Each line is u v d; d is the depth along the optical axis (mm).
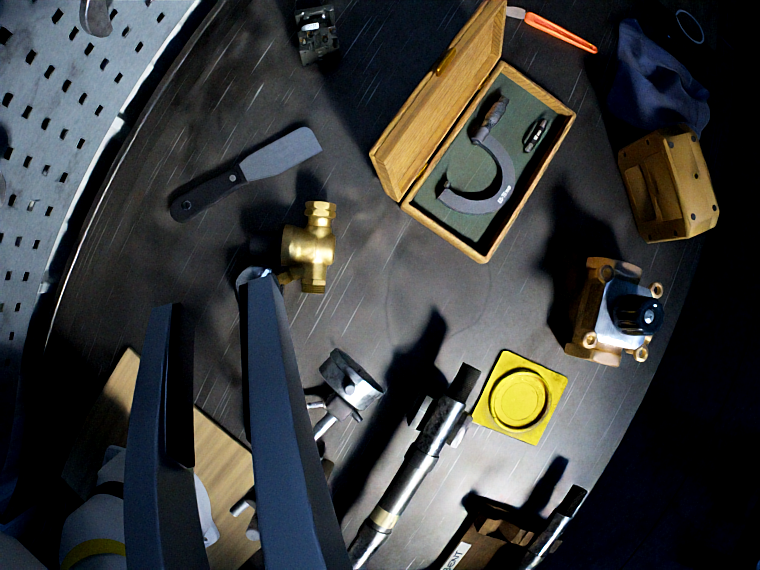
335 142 568
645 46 573
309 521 53
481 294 570
